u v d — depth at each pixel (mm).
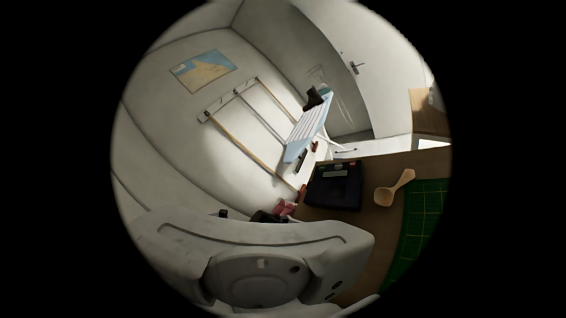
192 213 70
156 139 439
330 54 817
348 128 1532
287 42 877
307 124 853
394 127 854
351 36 442
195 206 318
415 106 213
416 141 212
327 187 288
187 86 578
